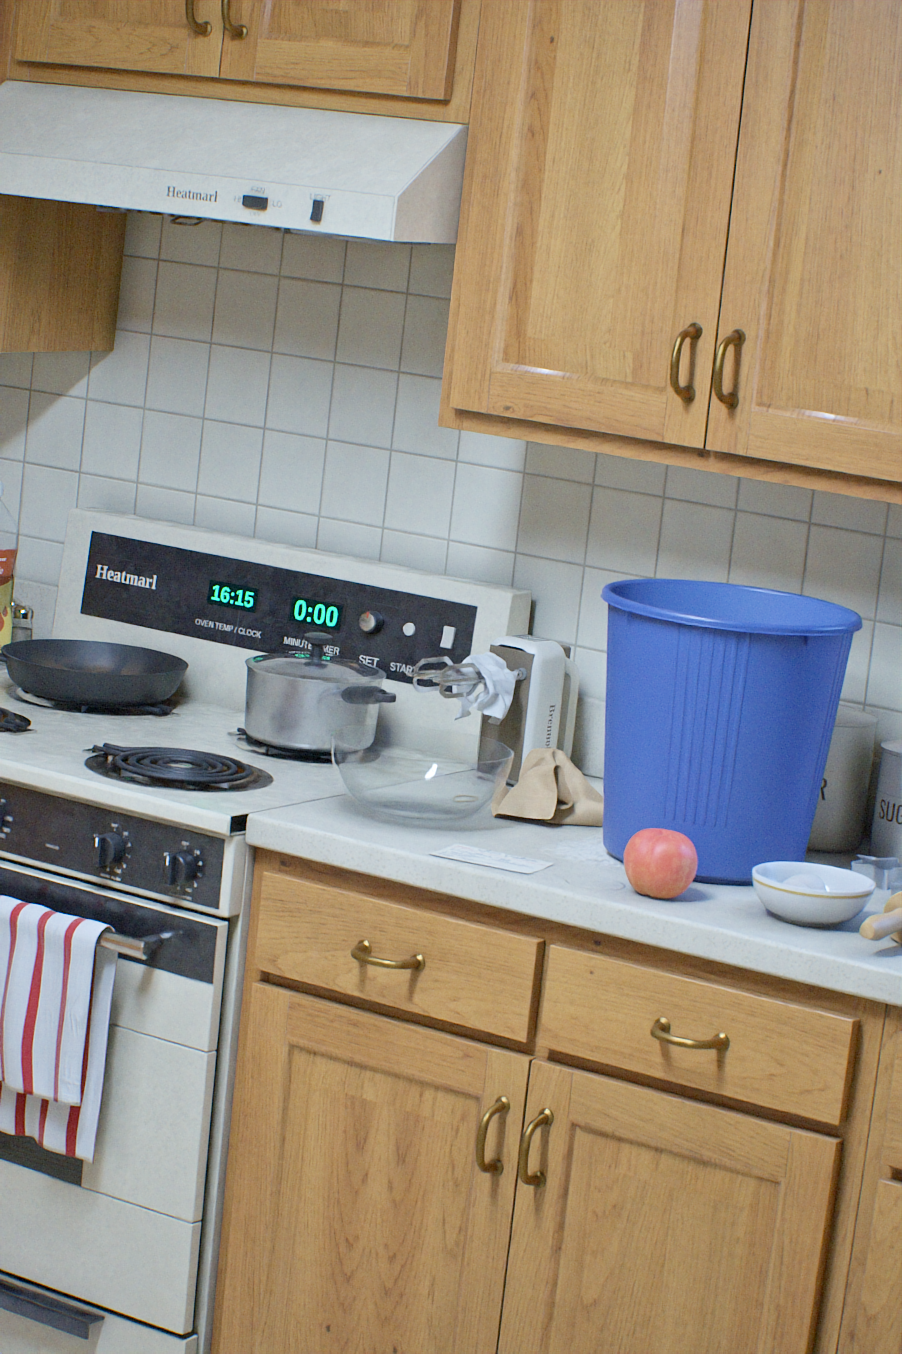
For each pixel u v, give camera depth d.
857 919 3.908
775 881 3.924
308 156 4.287
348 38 4.331
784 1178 3.782
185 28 4.463
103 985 4.194
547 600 4.611
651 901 3.892
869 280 3.960
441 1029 4.037
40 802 4.278
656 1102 3.862
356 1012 4.076
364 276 4.723
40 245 4.789
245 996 4.190
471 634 4.587
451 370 4.307
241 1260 4.206
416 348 4.688
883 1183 3.714
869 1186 3.746
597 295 4.161
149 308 4.930
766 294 4.036
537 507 4.606
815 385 4.014
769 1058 3.778
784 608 4.190
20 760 4.297
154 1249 4.232
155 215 4.910
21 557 5.102
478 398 4.265
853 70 3.944
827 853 4.253
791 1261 3.785
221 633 4.805
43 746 4.400
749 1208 3.812
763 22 4.001
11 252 4.739
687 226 4.083
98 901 4.226
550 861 4.045
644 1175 3.882
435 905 4.026
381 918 4.044
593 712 4.572
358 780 4.399
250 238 4.822
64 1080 4.188
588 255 4.162
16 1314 4.377
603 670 4.574
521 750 4.435
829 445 4.008
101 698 4.646
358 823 4.142
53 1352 4.349
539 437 4.247
